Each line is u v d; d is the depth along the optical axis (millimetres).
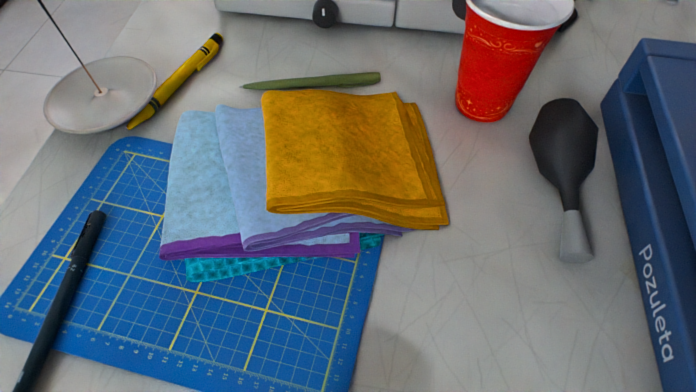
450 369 296
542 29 326
